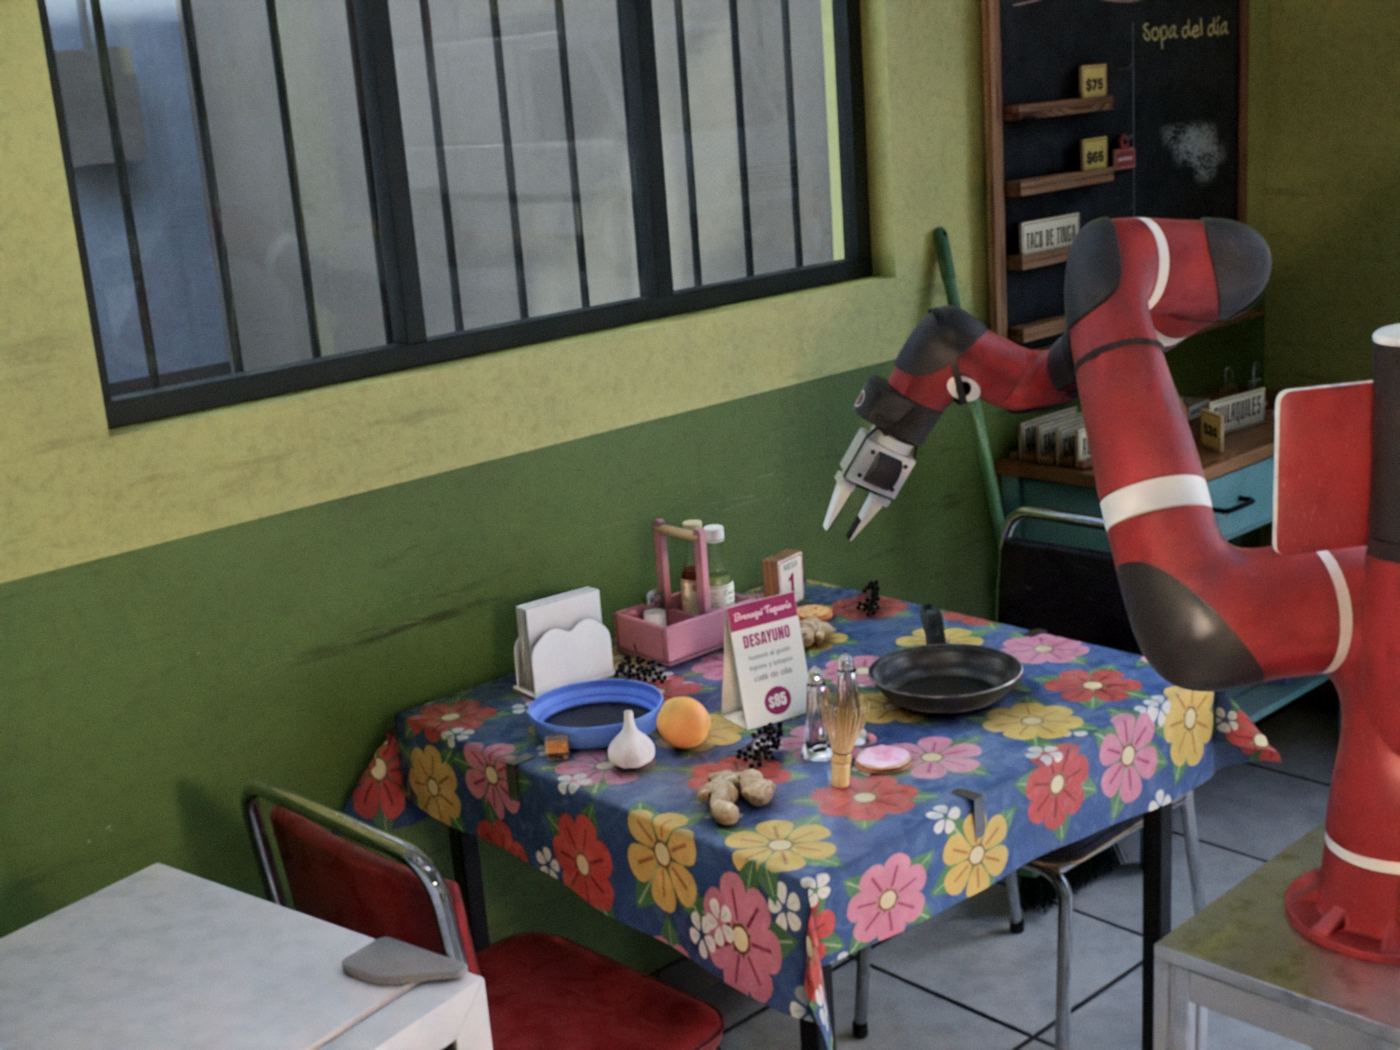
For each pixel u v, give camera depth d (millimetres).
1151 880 2361
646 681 2372
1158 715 2195
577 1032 2070
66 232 2038
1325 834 1715
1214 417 3256
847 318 2989
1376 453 1579
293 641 2338
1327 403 1574
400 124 2388
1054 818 2069
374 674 2437
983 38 3092
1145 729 2178
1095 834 2500
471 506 2505
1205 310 1826
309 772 2389
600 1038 2054
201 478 2208
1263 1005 1625
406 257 2429
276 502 2288
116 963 1507
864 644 2493
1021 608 2845
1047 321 3305
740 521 2888
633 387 2681
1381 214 3682
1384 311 3730
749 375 2849
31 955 1532
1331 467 1590
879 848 1852
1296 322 3892
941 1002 2910
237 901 1607
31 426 2047
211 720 2272
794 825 1920
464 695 2411
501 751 2198
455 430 2466
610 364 2642
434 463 2450
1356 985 1598
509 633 2591
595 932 2812
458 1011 1417
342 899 1907
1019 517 2852
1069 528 3266
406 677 2475
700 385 2778
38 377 2043
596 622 2414
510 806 2184
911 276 3086
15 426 2034
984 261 3221
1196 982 1677
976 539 3338
